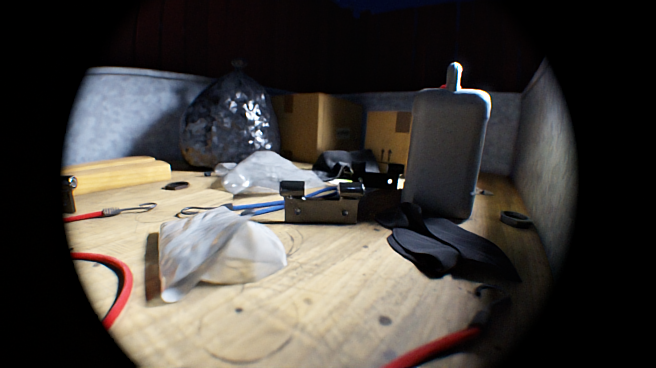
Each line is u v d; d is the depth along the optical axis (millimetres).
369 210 401
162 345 130
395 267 236
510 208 438
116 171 445
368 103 1147
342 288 202
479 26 1523
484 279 214
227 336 145
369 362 132
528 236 309
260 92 711
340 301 186
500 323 156
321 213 331
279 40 1467
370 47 2101
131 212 334
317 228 320
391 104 1076
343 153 701
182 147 621
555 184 280
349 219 336
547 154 348
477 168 347
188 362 122
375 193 508
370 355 137
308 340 147
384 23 1972
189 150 613
